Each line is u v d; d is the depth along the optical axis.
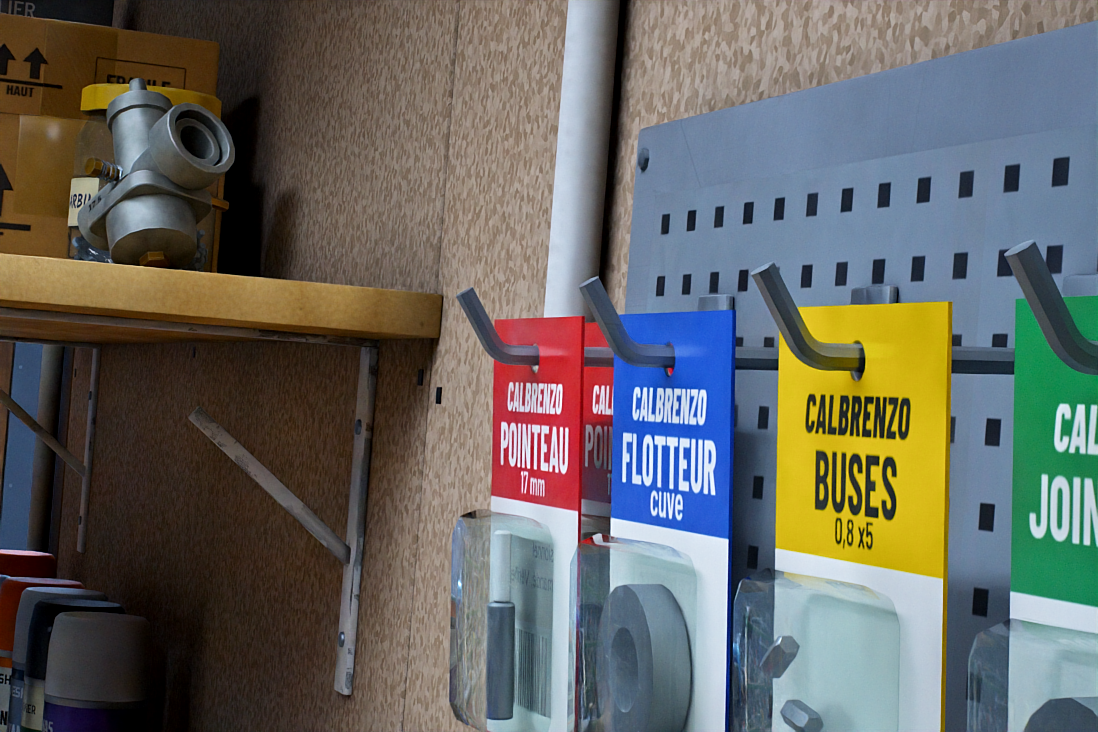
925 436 0.523
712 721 0.630
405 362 1.205
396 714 1.170
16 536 6.268
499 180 1.083
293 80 1.495
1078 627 0.463
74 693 1.593
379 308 1.141
